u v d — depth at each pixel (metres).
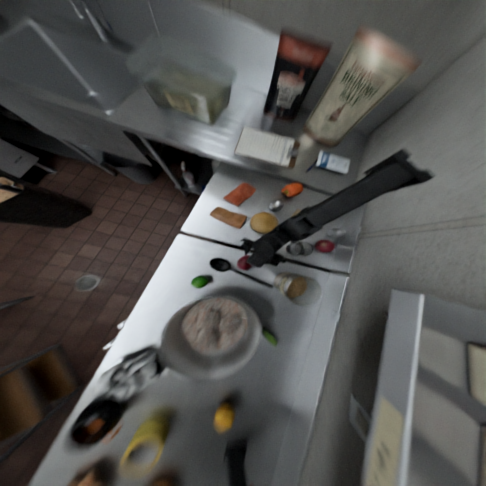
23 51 0.681
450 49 0.526
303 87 0.635
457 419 0.152
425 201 0.432
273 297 0.590
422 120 0.569
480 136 0.379
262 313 0.571
